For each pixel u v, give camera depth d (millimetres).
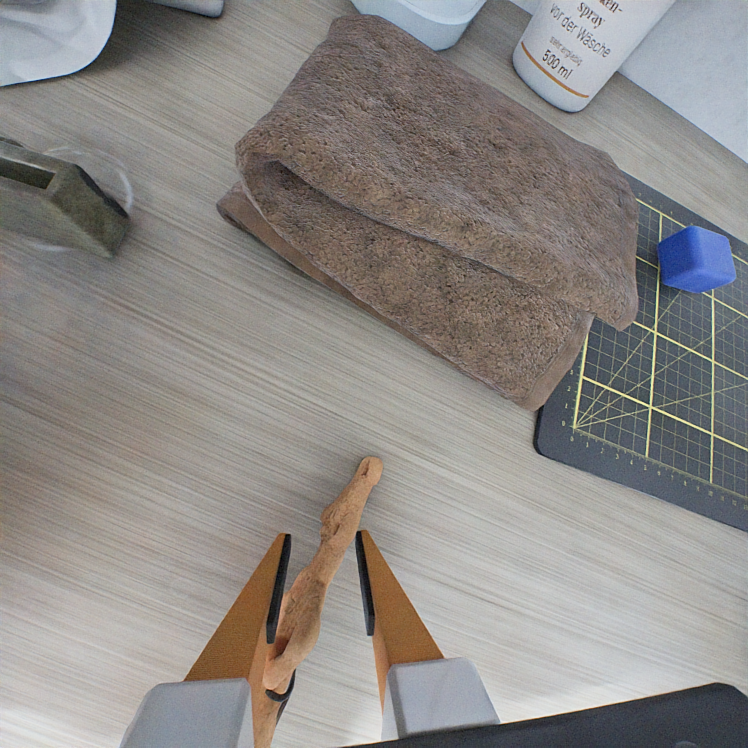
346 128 98
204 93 136
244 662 52
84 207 92
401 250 111
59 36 125
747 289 184
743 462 152
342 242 105
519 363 116
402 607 66
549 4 153
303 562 105
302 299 125
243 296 120
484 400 132
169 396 107
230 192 112
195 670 50
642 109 207
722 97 201
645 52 199
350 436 117
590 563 127
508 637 113
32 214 90
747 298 182
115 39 132
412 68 119
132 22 136
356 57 109
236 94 139
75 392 101
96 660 87
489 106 126
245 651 54
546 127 139
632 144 195
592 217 125
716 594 137
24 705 81
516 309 117
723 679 128
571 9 147
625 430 140
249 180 91
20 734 80
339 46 109
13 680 82
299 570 104
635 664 121
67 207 87
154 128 127
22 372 99
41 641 85
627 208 131
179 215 121
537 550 123
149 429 103
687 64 195
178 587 96
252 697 52
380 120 108
